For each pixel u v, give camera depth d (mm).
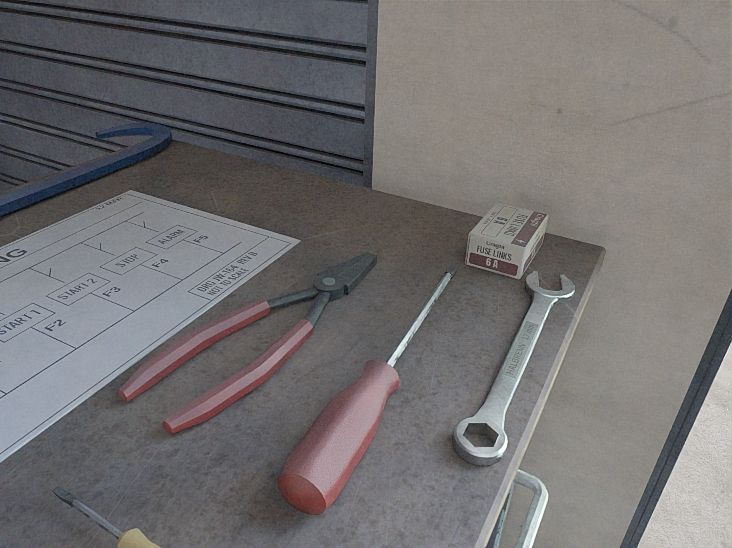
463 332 407
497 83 554
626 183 537
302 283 456
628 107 507
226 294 437
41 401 337
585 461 707
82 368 362
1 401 336
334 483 272
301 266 478
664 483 855
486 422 322
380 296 443
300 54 805
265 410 338
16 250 484
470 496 291
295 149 876
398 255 497
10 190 590
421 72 587
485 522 279
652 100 496
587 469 711
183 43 892
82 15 970
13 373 357
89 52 1001
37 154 1217
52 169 1224
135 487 291
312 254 495
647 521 902
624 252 567
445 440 322
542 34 515
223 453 310
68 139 1158
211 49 870
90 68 1031
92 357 371
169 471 299
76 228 520
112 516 276
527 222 490
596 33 494
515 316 425
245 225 534
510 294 450
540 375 370
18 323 400
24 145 1230
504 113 564
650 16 469
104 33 967
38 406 334
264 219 549
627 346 610
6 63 1136
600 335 620
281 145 887
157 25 899
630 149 522
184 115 956
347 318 417
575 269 485
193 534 269
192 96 932
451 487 296
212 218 544
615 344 616
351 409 302
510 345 396
